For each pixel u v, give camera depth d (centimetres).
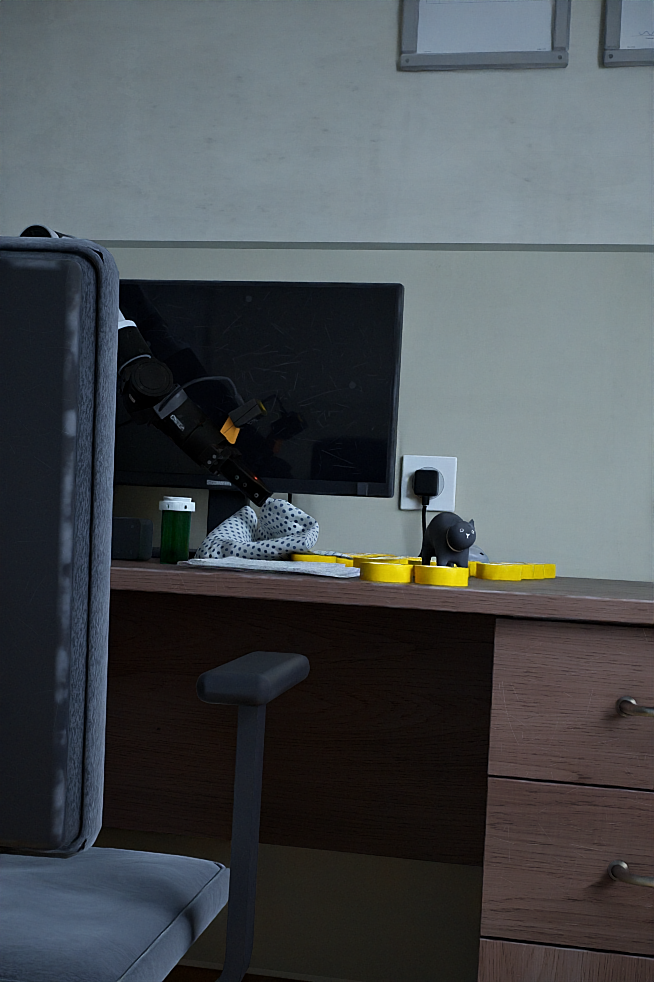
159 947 119.7
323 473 213.0
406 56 235.4
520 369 231.2
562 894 157.4
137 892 132.9
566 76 231.1
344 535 236.8
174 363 218.8
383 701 215.3
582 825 157.1
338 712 216.8
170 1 246.6
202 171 244.4
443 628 213.6
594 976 156.3
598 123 229.7
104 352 103.4
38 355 100.9
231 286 217.1
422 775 213.6
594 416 228.4
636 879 151.6
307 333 214.2
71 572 102.2
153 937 122.1
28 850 106.2
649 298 227.0
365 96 238.4
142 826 223.1
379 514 235.6
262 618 219.9
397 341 211.3
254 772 125.3
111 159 248.1
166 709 222.9
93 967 111.1
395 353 211.2
